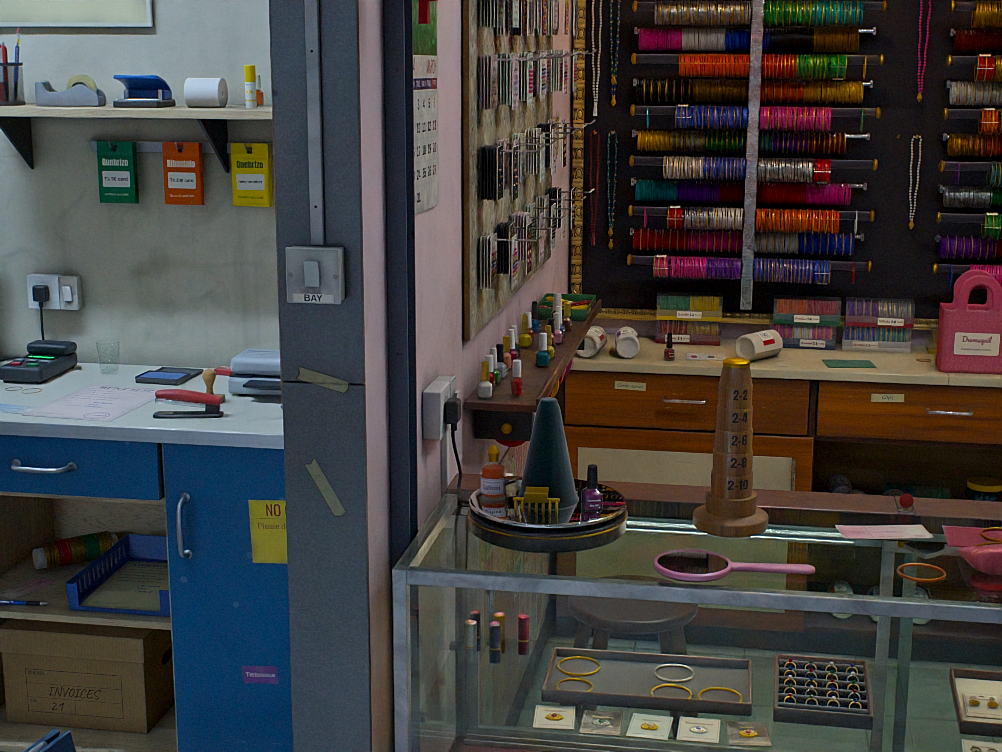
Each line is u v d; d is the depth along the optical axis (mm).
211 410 3184
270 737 3247
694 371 3974
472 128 2745
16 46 3435
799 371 3925
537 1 3244
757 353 3995
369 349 2137
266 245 3571
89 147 3593
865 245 4195
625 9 4165
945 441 3915
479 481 2606
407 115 2213
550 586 2162
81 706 3457
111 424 3132
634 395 4032
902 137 4113
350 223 2060
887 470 4330
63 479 3195
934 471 4307
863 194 4165
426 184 2437
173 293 3639
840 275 4226
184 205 3584
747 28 4072
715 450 2341
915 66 4066
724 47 4080
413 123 2215
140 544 3655
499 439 2947
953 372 3901
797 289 4255
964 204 4064
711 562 2181
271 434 3065
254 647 3205
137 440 3119
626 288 4339
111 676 3426
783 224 4093
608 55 4201
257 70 3480
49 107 3378
